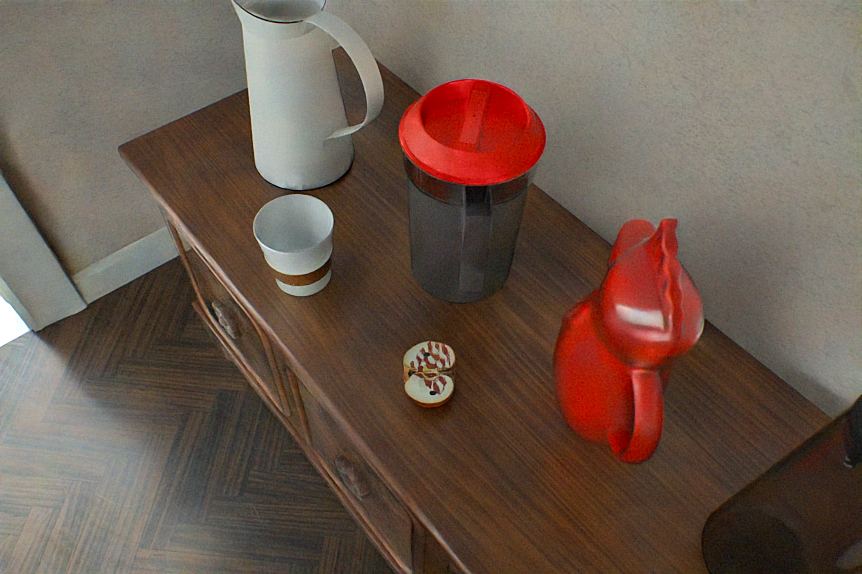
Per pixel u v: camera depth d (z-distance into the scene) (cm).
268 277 86.4
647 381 58.4
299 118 87.0
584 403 66.4
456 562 66.8
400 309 83.9
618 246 60.7
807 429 75.4
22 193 119.4
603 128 86.6
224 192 94.9
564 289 86.1
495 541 67.7
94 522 116.8
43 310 136.9
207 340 138.7
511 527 68.5
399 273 87.1
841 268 70.4
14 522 116.6
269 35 78.7
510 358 80.1
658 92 77.1
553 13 83.3
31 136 114.1
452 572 75.8
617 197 91.0
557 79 88.5
